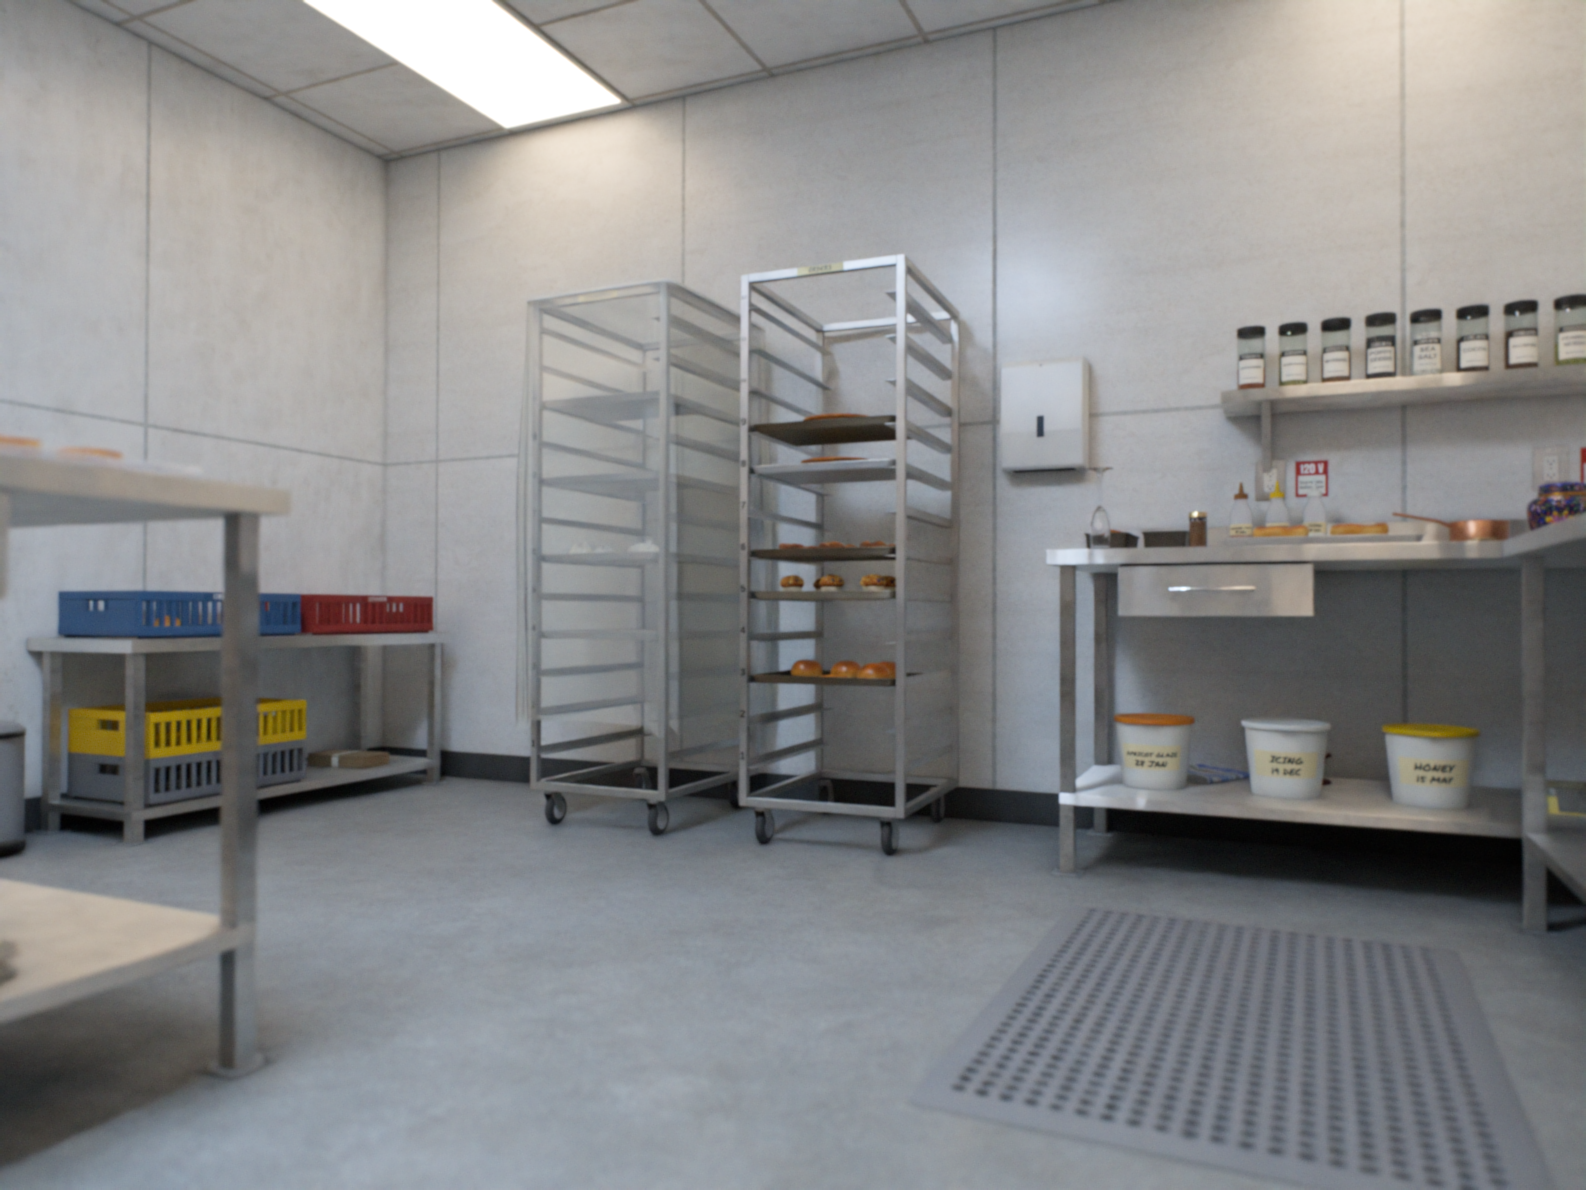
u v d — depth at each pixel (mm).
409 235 4852
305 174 4504
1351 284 3311
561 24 3769
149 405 3881
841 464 3240
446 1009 1958
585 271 4463
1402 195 3258
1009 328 3740
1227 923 2502
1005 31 3758
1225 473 3451
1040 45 3708
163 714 3437
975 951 2303
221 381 4145
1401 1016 1920
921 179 3876
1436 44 3226
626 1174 1385
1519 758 3120
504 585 4614
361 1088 1633
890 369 3916
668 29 3799
